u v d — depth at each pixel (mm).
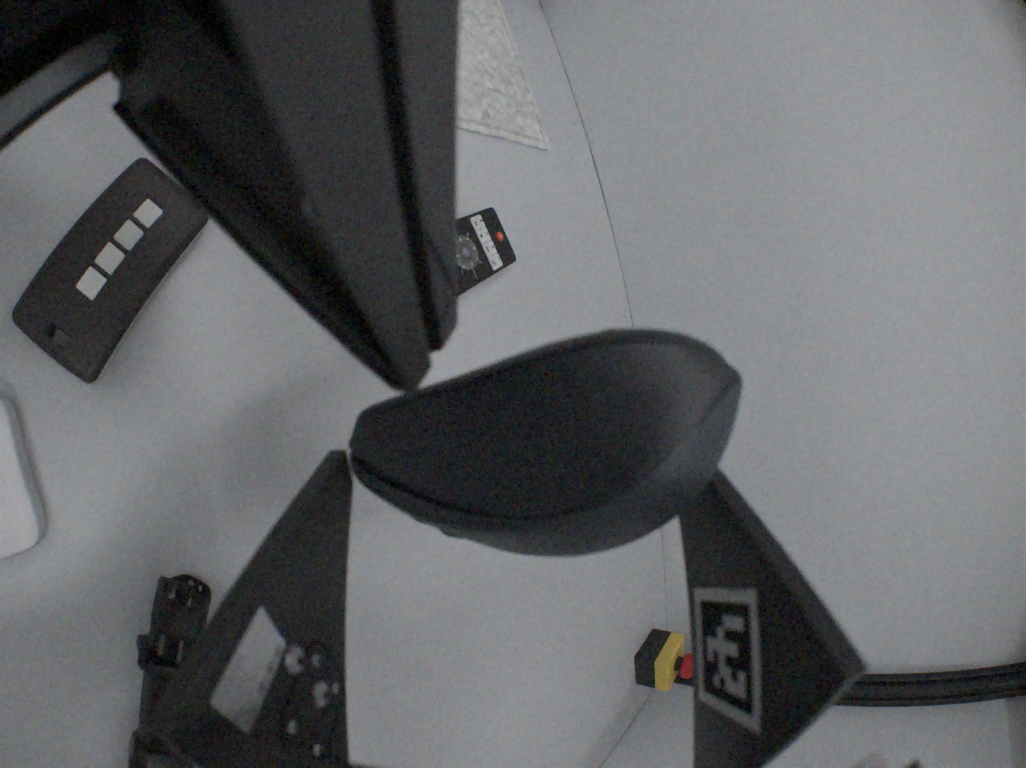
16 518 75
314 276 57
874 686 307
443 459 79
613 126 471
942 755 143
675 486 63
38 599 79
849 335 346
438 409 83
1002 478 217
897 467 321
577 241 438
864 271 319
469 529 72
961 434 259
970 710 165
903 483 316
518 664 305
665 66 400
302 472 200
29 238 91
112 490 122
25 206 87
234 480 171
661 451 61
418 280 61
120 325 124
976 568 235
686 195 437
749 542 60
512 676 298
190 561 145
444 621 256
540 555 77
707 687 65
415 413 86
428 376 271
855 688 325
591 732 388
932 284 265
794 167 343
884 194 281
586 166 484
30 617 72
